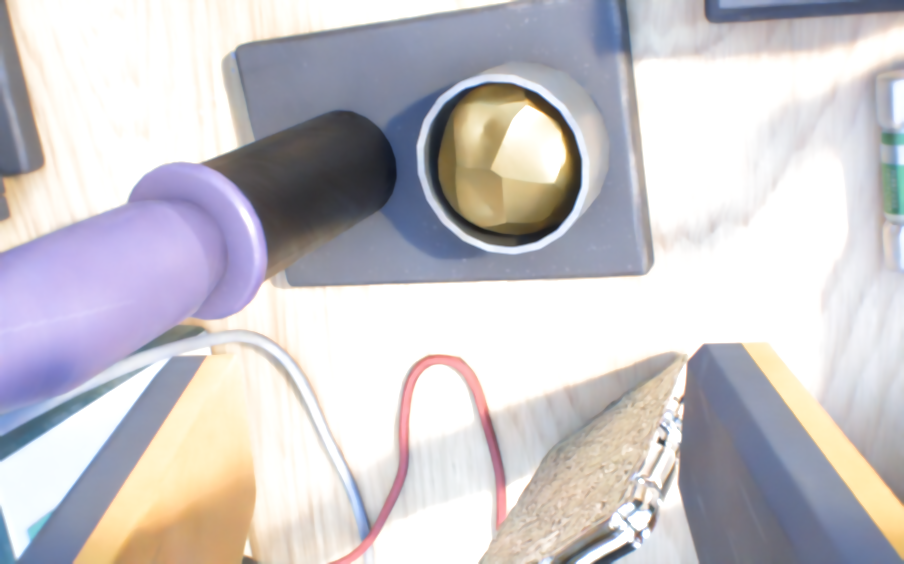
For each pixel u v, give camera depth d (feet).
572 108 0.889
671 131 0.963
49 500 1.019
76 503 0.264
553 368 1.103
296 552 1.353
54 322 0.636
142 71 1.176
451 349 1.145
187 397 0.328
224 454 0.345
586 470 0.922
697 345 1.028
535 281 1.074
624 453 0.873
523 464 1.162
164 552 0.276
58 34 1.205
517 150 0.898
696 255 0.996
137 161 1.226
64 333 0.642
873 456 0.998
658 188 0.987
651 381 1.024
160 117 1.189
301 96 1.060
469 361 1.142
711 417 0.327
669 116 0.959
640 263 0.980
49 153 1.276
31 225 1.332
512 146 0.899
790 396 0.316
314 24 1.069
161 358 1.014
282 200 0.856
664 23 0.931
